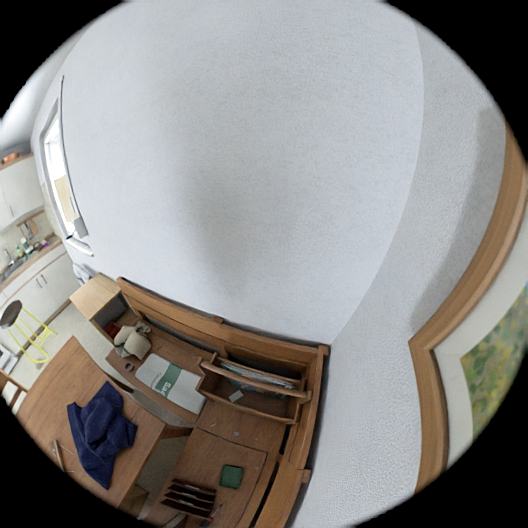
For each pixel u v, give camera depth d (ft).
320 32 0.389
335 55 0.478
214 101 0.864
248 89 0.770
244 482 1.026
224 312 2.195
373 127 0.682
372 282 1.245
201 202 1.370
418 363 0.412
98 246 2.695
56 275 4.125
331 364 1.636
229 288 1.870
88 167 1.574
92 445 0.555
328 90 0.646
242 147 1.021
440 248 0.505
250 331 2.271
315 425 1.246
